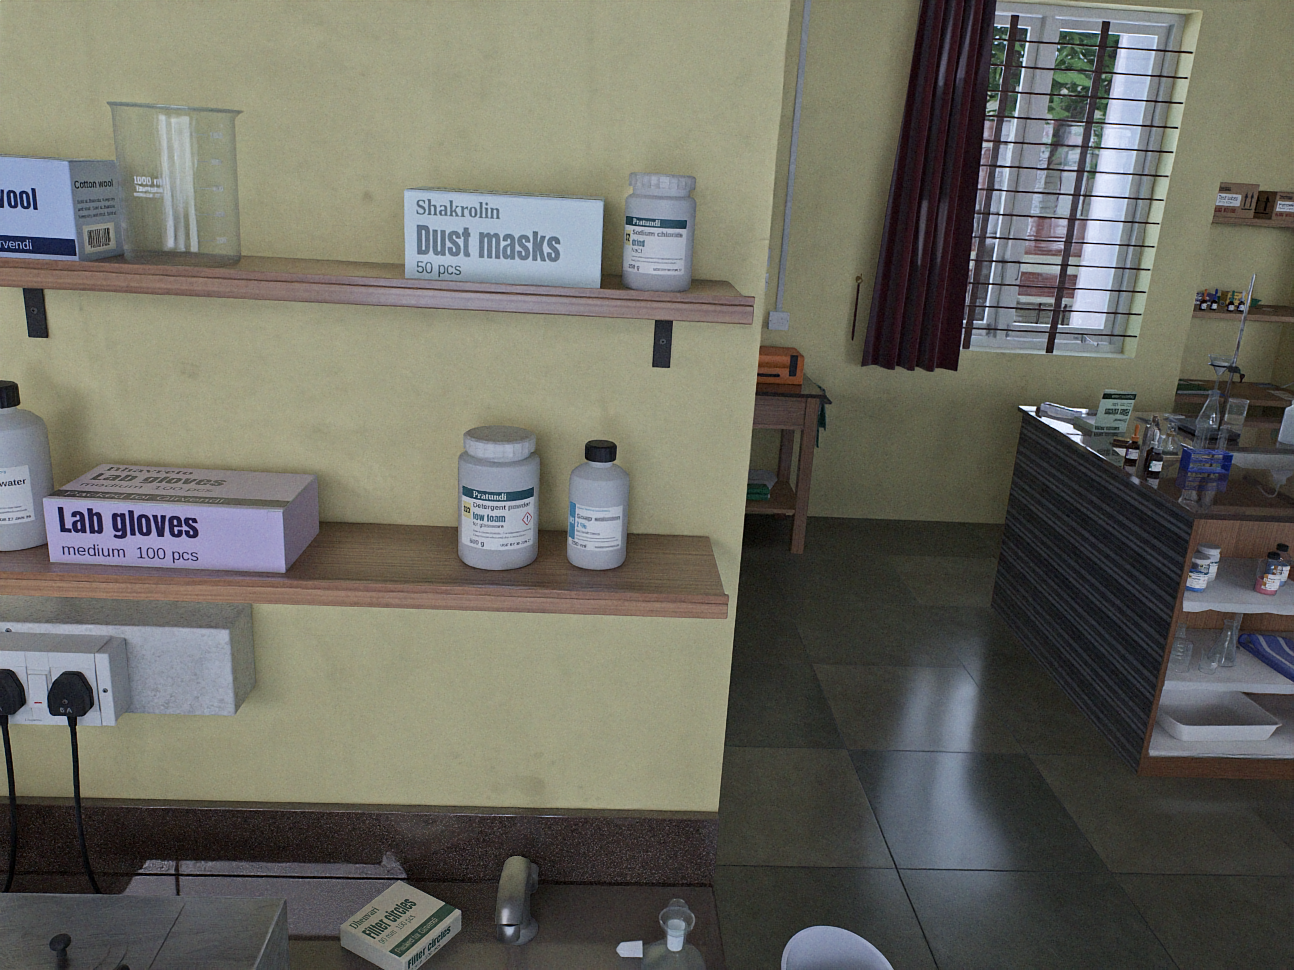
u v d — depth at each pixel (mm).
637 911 1318
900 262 5146
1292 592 3307
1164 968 2542
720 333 1176
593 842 1347
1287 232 5881
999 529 5643
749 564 4941
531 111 1097
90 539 1054
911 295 5262
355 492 1213
